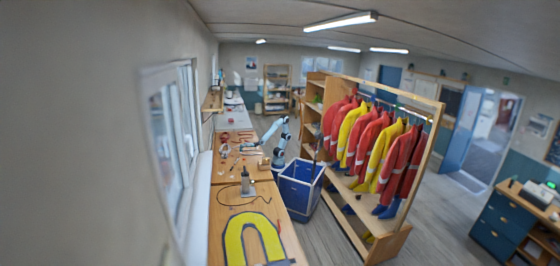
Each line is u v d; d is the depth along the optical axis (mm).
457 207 2817
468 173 3819
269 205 1748
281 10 1391
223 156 2459
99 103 305
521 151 2561
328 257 2175
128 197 395
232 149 2718
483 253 1896
